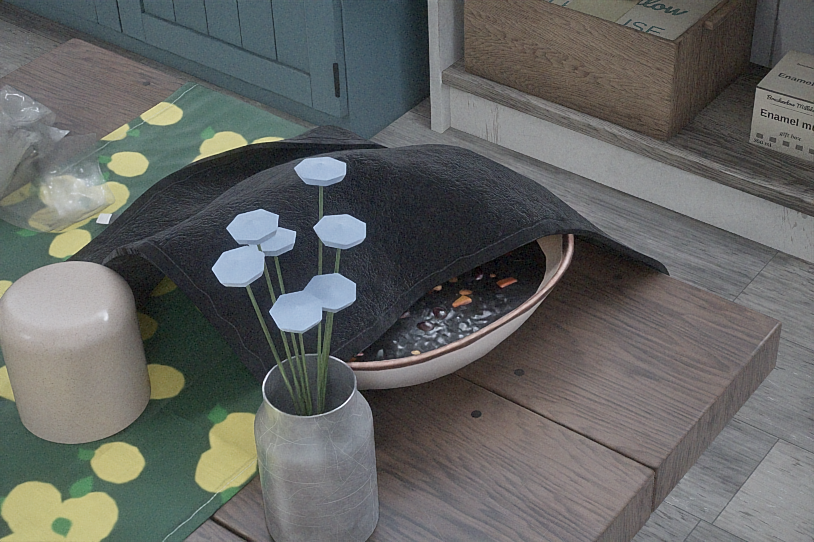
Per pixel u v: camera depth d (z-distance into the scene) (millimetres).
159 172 1084
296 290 829
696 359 902
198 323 945
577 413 868
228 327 832
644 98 2216
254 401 885
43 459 853
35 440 865
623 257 987
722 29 2249
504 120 2425
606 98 2263
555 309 945
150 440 862
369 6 2353
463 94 2453
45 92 1183
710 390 880
